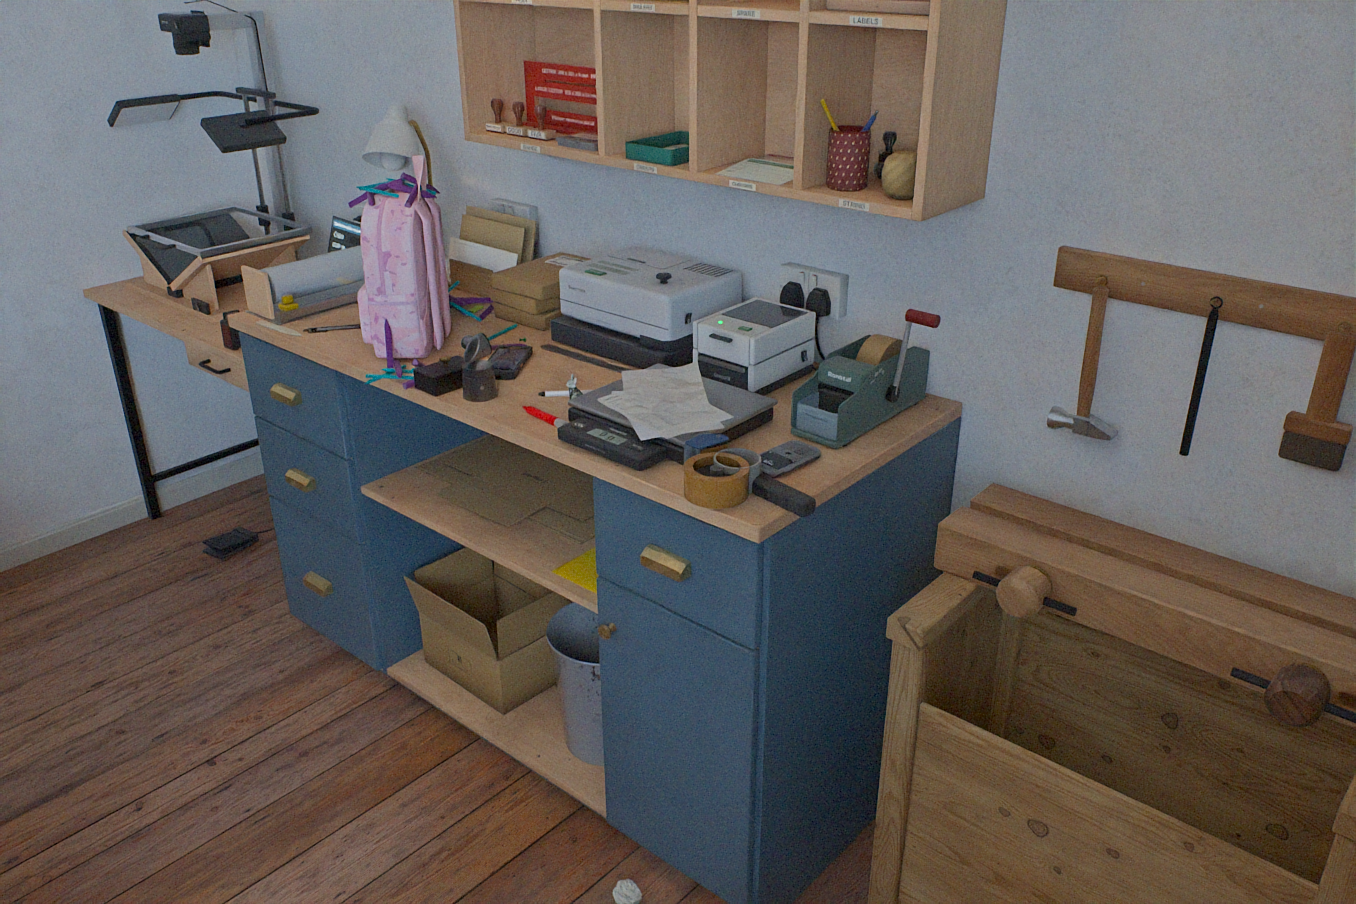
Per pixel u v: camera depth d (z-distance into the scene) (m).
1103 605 1.743
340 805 2.445
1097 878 1.736
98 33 3.120
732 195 2.347
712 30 2.027
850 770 2.223
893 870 2.014
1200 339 1.816
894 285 2.161
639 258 2.424
